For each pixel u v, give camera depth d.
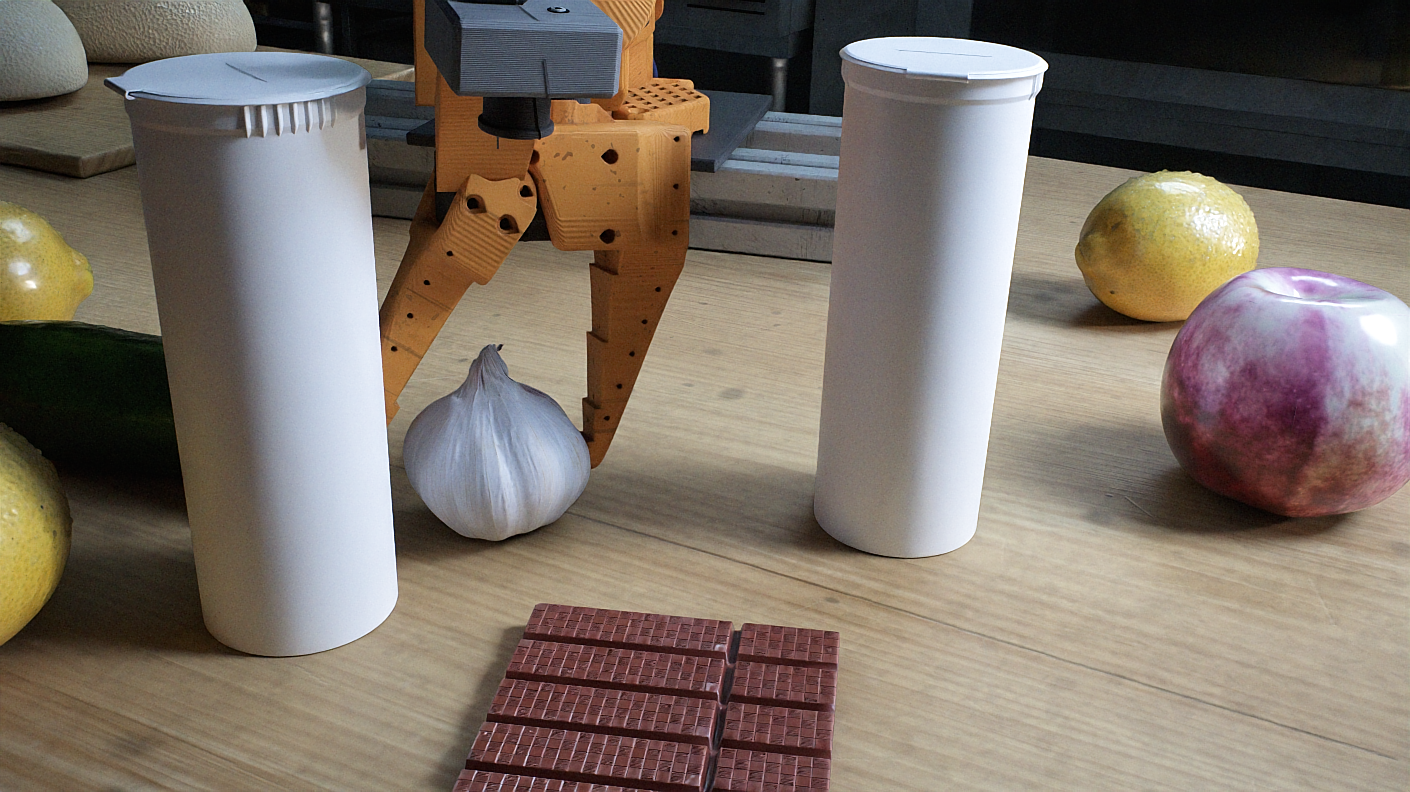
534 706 0.299
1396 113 2.145
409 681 0.317
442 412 0.364
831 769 0.294
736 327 0.534
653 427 0.448
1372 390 0.371
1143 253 0.521
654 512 0.395
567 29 0.276
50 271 0.453
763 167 0.606
